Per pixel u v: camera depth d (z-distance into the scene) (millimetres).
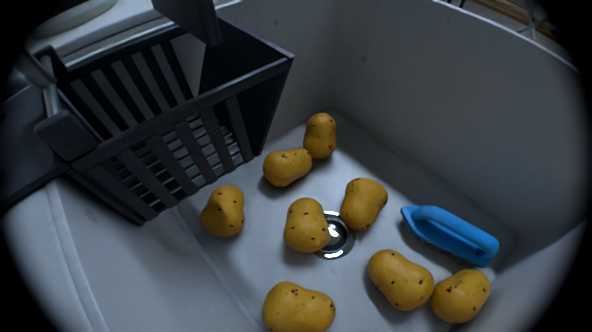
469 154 425
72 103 256
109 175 188
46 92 165
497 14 2367
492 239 353
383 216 464
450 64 369
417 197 486
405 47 411
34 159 159
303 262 418
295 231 384
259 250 431
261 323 363
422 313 364
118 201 218
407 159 540
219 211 399
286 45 431
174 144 319
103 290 127
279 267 413
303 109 576
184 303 215
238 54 279
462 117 400
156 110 334
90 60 243
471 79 357
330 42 493
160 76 306
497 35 297
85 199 186
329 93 597
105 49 266
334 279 400
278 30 401
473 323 321
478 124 385
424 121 462
